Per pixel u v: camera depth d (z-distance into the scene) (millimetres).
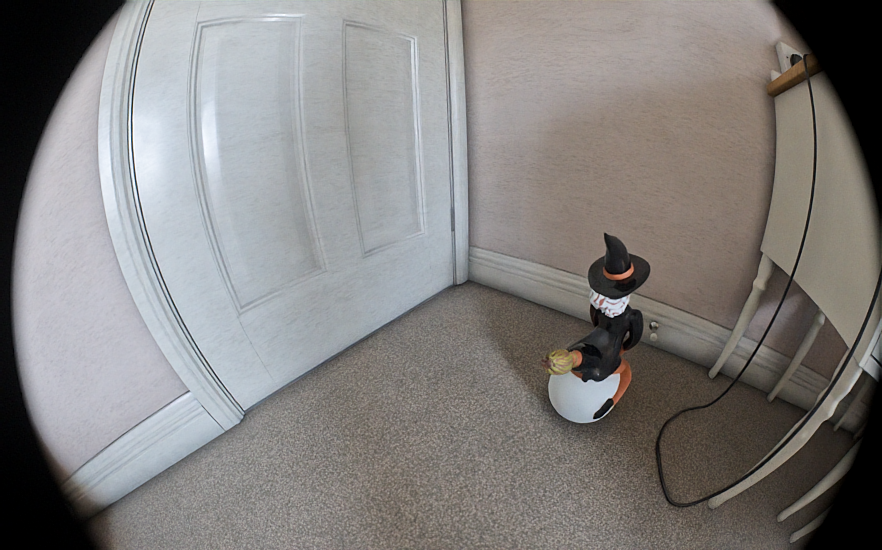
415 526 262
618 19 240
